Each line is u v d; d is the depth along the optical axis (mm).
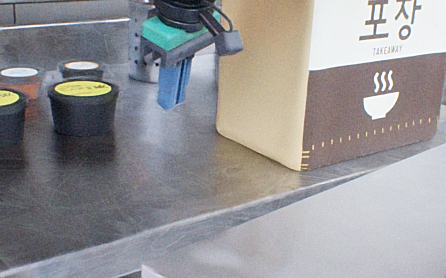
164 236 653
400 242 560
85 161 797
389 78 845
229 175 778
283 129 806
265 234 562
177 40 645
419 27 852
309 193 761
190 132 913
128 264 637
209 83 1156
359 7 777
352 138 835
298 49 761
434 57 887
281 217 593
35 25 1142
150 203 698
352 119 827
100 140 866
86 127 870
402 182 682
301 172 798
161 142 870
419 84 886
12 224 639
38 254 590
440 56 892
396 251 545
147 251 646
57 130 886
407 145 907
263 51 813
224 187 746
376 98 842
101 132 884
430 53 881
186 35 653
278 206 737
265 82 820
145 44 657
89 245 609
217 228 692
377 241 560
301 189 754
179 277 492
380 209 619
